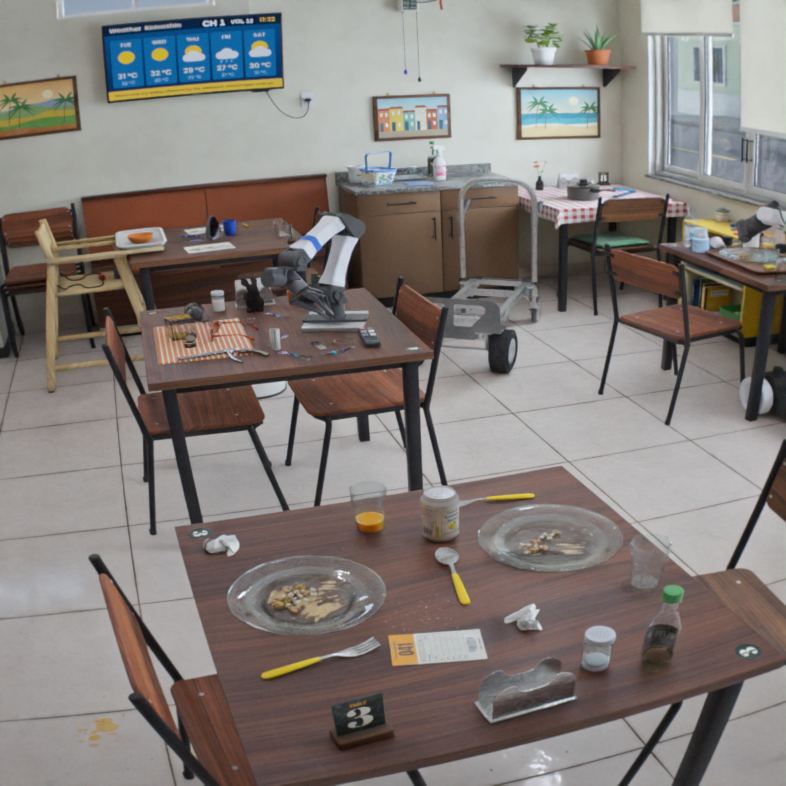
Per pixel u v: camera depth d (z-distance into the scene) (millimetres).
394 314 3284
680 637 1348
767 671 1267
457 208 5167
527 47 5265
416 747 1135
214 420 2896
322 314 2751
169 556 2818
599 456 3431
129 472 3406
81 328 5233
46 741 1929
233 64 4756
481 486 1887
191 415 2940
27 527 2988
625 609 1437
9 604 2524
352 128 5226
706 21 4429
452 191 5110
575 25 5272
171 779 1825
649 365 4354
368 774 1096
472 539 1683
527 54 5287
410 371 2754
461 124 5394
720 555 2705
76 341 4996
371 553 1646
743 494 3077
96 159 4890
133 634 1416
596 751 1895
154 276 4915
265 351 2750
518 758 1892
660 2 4772
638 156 5581
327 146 5237
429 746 1136
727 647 1310
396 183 5188
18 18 4366
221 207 5175
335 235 2898
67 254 5094
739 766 1784
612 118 5638
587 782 1791
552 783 1798
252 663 1330
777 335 4585
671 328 3657
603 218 4897
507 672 1294
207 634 1404
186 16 4642
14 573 2697
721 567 2639
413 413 2824
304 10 4808
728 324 3691
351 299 3265
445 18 5047
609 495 3131
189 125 4953
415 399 2803
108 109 4775
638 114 5448
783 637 1691
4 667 2217
